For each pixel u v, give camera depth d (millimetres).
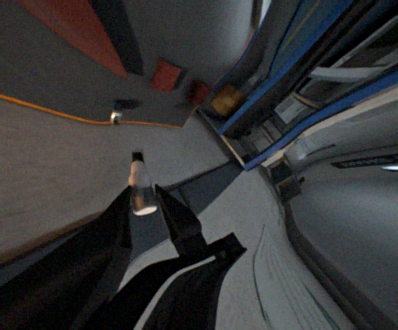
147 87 185
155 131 382
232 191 495
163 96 244
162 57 134
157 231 176
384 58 1207
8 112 145
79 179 129
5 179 111
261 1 153
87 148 161
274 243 478
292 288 332
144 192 96
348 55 1367
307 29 710
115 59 95
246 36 175
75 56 108
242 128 870
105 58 93
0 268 85
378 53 1497
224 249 67
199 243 60
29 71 111
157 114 294
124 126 287
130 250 51
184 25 123
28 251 90
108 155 202
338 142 1651
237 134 865
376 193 1406
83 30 85
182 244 56
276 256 395
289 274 377
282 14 394
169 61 145
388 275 943
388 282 925
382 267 967
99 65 114
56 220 104
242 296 189
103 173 171
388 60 1201
